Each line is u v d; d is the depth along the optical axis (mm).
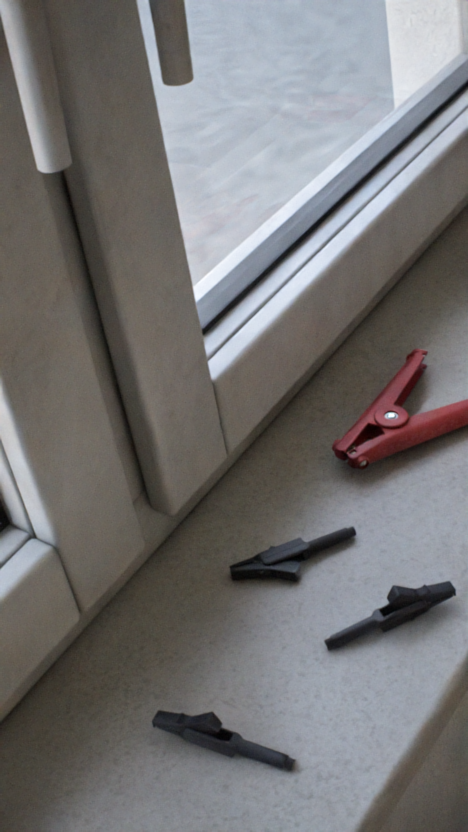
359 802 572
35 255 529
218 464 723
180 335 649
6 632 586
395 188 851
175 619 686
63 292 553
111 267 582
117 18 528
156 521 721
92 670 663
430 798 801
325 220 827
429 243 962
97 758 614
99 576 645
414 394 819
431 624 657
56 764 614
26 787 604
